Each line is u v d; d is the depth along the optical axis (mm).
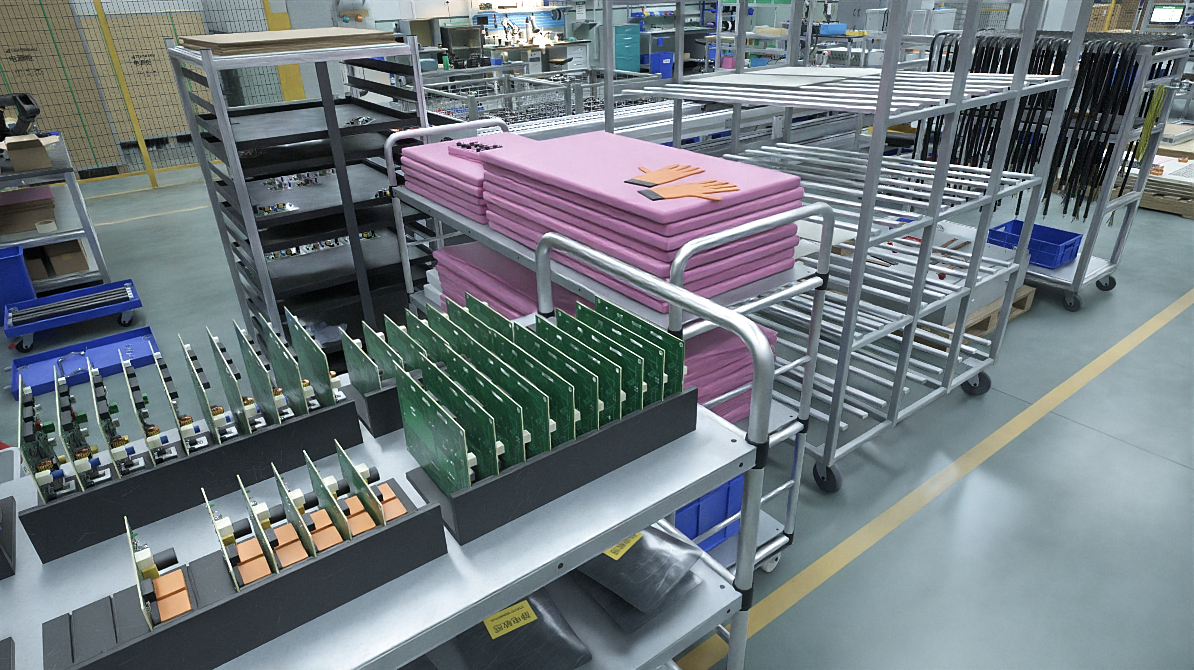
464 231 2203
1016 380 3258
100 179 6558
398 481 907
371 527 749
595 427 883
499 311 2246
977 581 2192
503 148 2060
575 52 12369
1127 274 4347
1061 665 1921
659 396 939
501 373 896
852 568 2252
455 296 2509
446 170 2265
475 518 798
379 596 737
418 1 11139
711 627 1059
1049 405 3064
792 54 3437
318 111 3078
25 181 4041
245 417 884
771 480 2654
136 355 3672
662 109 5977
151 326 4004
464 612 724
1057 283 3882
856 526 2423
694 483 896
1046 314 3872
